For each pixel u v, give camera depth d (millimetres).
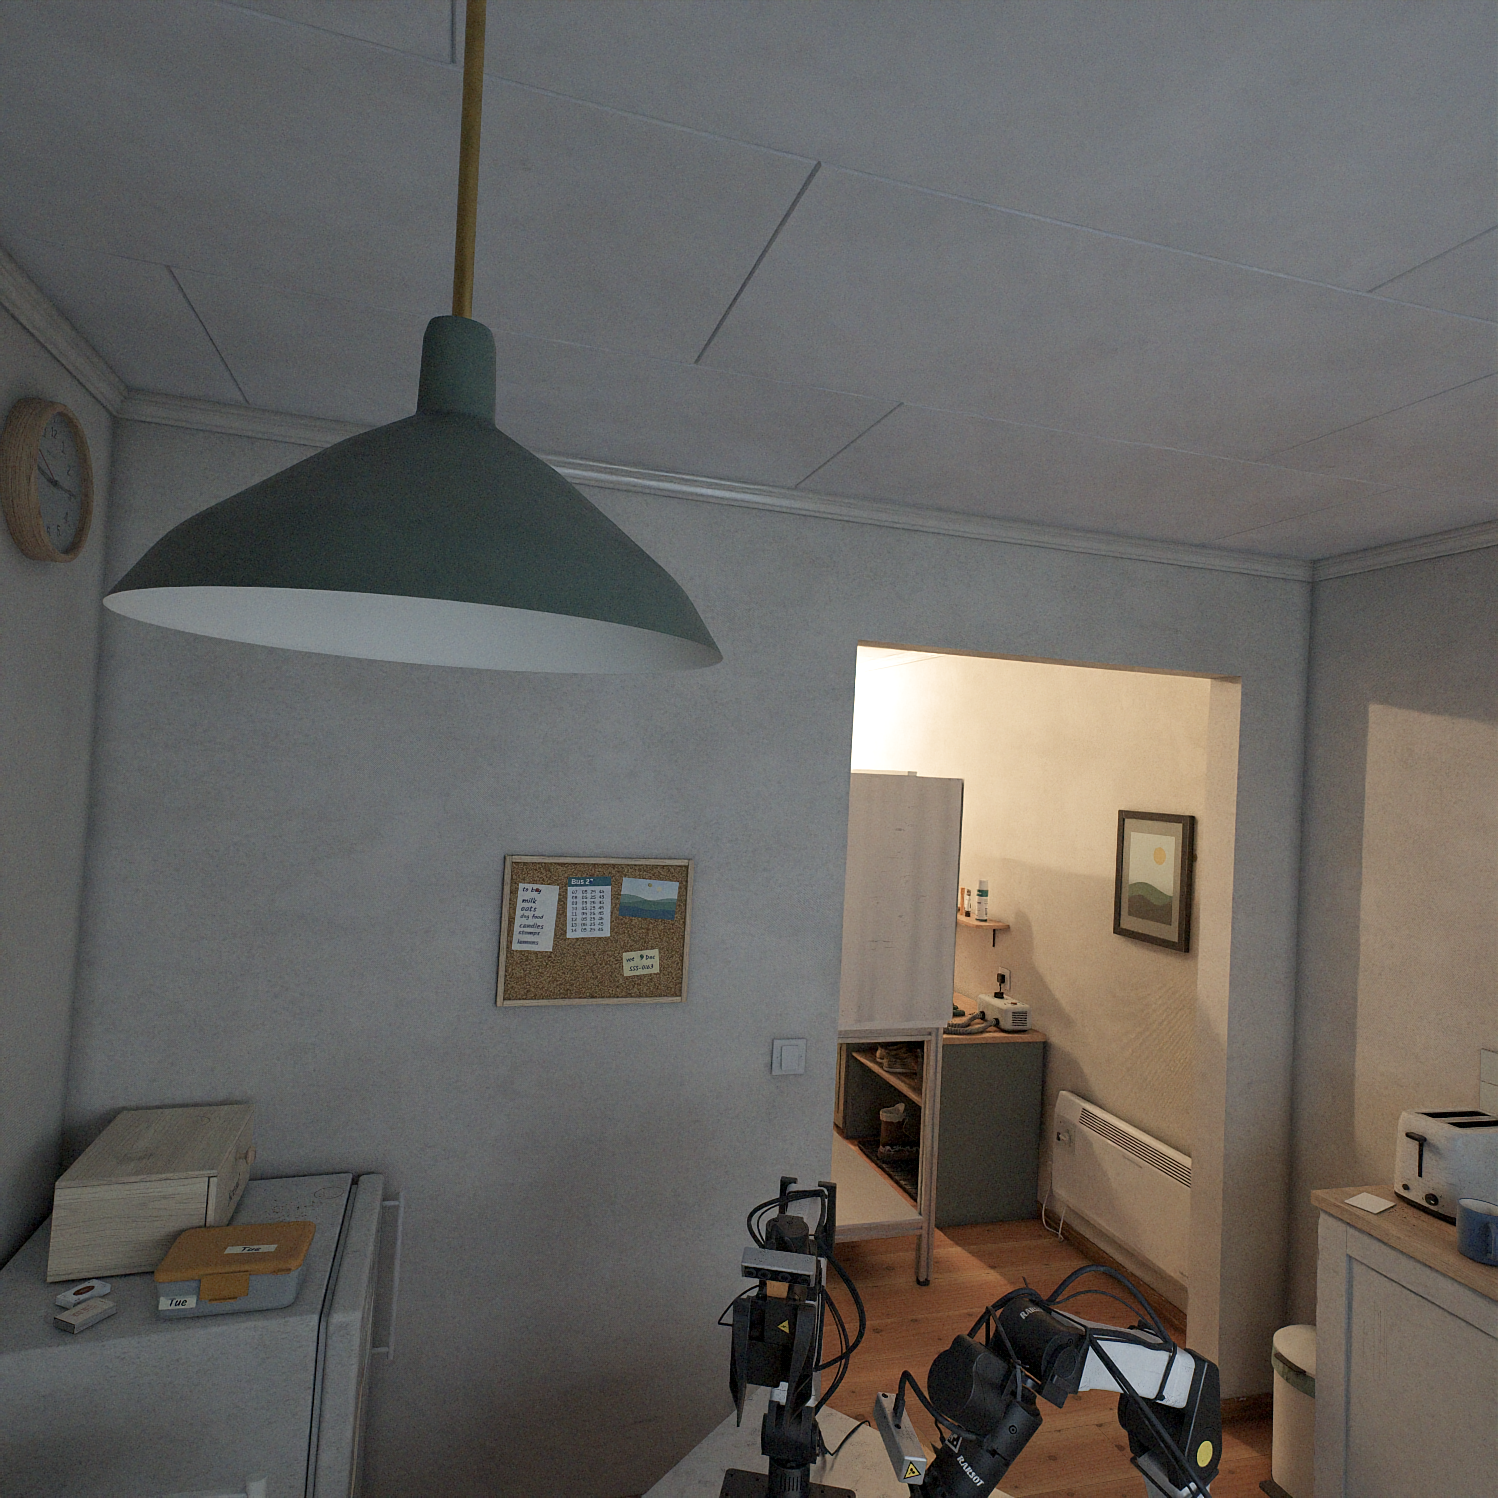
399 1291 2147
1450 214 1171
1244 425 1846
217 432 2047
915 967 3361
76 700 1877
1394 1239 2025
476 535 516
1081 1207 3618
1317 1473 2190
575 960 2250
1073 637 2660
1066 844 3951
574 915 2249
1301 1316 2808
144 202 1294
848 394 1786
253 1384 1545
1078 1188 3639
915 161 1110
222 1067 2046
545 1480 2238
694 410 1907
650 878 2302
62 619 1790
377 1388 2134
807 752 2431
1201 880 3244
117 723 1992
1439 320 1422
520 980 2214
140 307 1606
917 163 1114
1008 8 891
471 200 670
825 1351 2988
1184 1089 3269
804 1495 1462
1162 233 1230
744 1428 1638
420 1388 2160
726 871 2368
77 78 1065
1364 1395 2099
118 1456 1493
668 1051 2324
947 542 2548
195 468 2035
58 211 1332
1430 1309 1973
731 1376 1188
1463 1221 1947
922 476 2244
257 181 1228
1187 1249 3115
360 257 1396
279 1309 1584
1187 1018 3272
